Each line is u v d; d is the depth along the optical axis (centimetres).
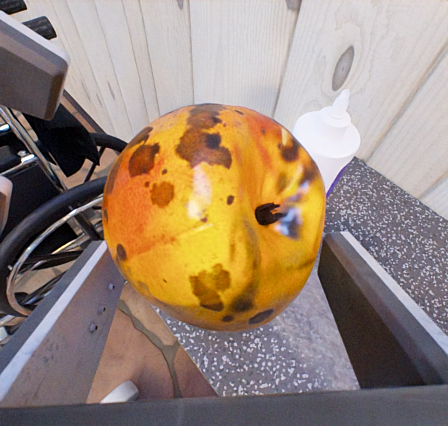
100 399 93.4
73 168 72.6
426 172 32.4
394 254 30.3
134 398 87.6
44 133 62.2
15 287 111.7
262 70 42.7
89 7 76.7
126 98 94.6
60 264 111.0
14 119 50.6
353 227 31.9
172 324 25.3
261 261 6.7
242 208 6.3
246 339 24.9
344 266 8.2
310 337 25.3
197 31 48.8
